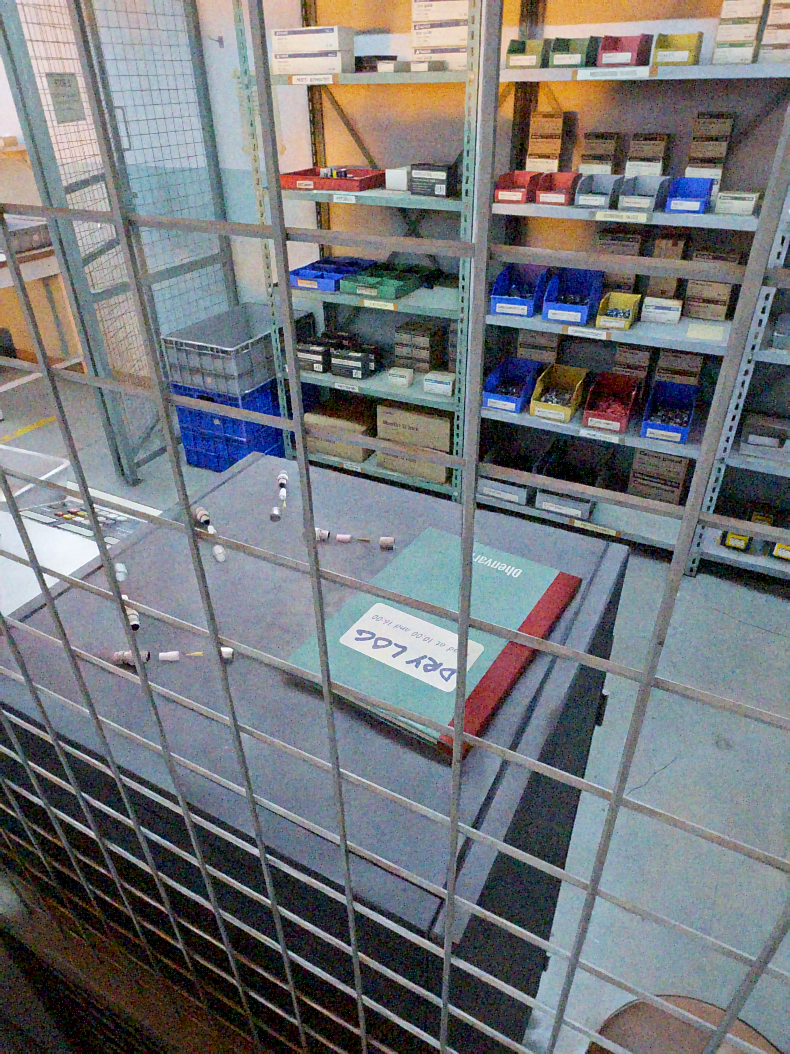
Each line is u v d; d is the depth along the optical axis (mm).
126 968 598
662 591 2452
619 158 2362
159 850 549
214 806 470
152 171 3325
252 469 874
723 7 1929
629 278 2405
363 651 577
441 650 576
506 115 2464
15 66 2316
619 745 1895
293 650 597
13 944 770
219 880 517
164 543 738
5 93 3522
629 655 2186
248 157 3040
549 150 2304
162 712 541
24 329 4420
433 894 419
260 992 607
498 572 665
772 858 185
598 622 623
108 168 169
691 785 1785
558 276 2406
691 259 2410
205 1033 599
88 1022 926
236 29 2317
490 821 457
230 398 2966
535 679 563
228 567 700
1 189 3884
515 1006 879
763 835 1665
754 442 2261
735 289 2310
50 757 563
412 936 311
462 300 2556
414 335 2873
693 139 2111
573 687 564
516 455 2984
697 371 2450
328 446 3099
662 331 2212
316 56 2307
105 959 651
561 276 2449
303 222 3070
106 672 578
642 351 2511
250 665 582
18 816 533
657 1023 914
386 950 437
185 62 2958
